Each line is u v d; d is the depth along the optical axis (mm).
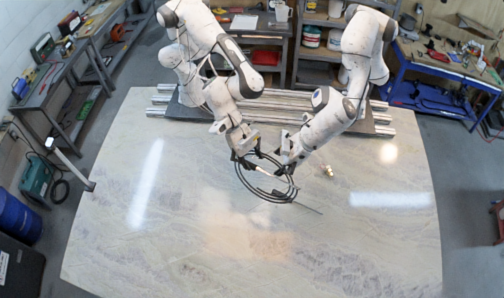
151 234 1111
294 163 870
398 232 1067
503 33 1704
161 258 1049
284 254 1055
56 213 2081
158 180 1266
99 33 2432
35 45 1914
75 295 1647
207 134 1414
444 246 1789
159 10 852
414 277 931
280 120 1401
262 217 1153
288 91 1521
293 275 1001
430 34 2134
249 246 1080
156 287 974
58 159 2443
